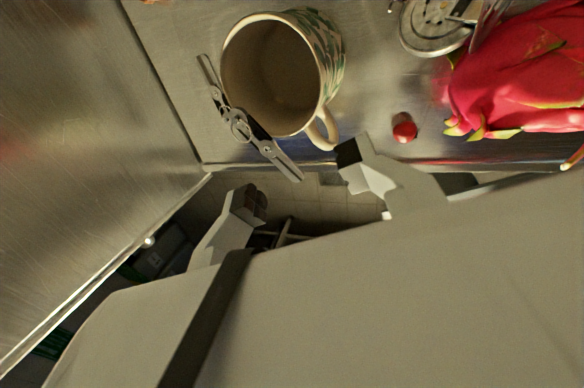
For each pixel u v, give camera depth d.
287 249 0.058
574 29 0.112
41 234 0.191
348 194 1.394
